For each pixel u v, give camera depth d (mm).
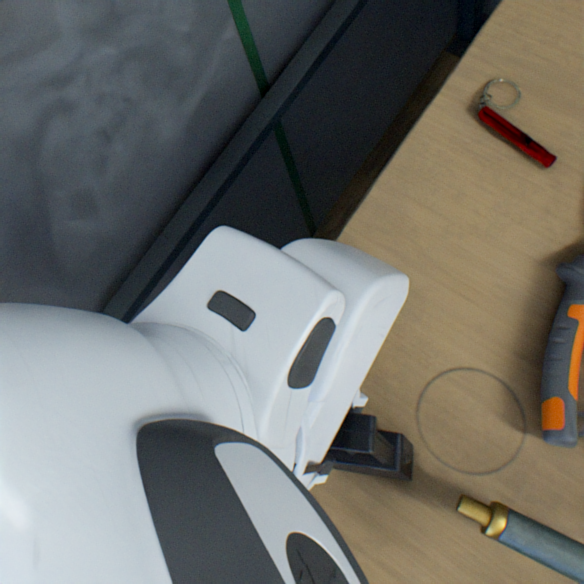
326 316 343
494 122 626
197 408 301
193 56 875
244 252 364
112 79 782
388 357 584
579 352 530
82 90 754
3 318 262
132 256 982
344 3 1057
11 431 227
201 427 266
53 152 764
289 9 995
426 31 1435
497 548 515
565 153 612
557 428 509
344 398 429
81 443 240
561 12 662
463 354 571
